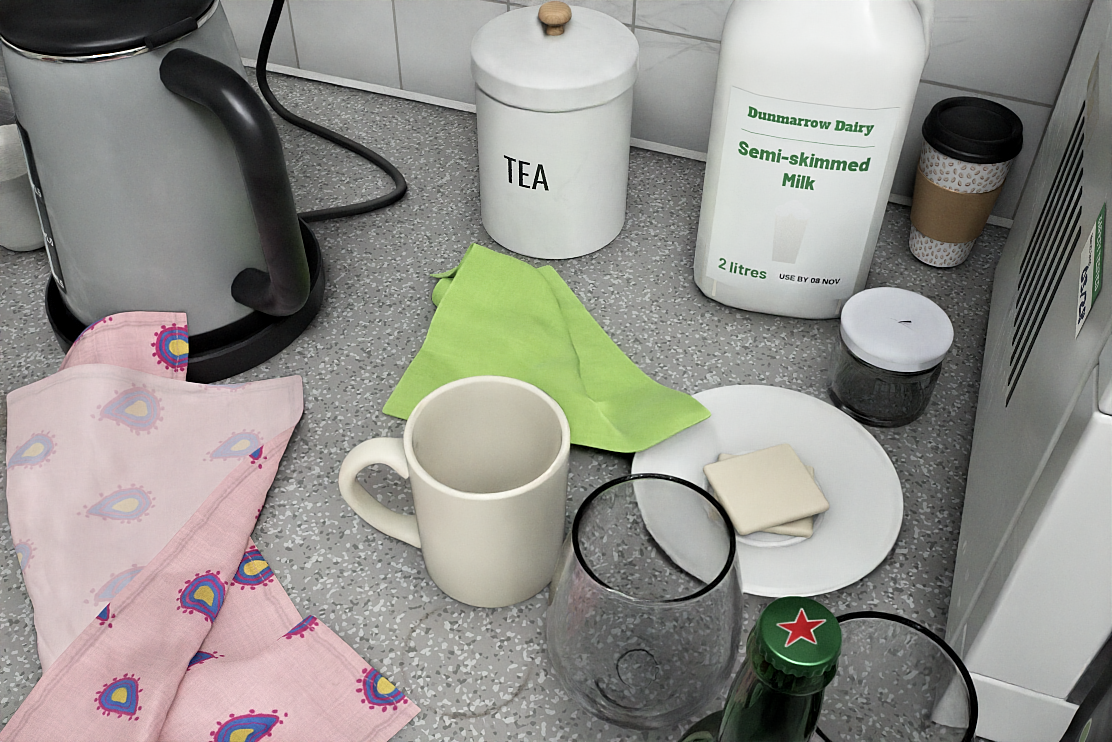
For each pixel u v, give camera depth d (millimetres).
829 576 552
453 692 525
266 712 513
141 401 631
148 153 581
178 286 633
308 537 590
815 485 595
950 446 640
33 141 586
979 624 449
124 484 609
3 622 550
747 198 659
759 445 630
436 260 762
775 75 599
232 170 620
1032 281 553
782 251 678
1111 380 341
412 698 522
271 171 555
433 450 556
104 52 544
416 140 871
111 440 611
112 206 595
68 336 673
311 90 926
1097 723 384
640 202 812
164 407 642
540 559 540
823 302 701
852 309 635
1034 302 529
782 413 638
